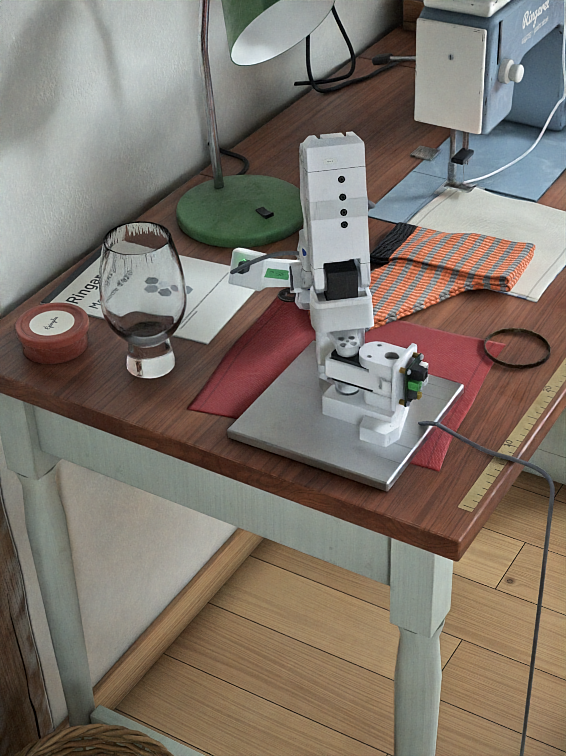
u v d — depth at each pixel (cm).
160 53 161.1
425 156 172.1
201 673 201.0
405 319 142.1
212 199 160.5
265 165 172.4
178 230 159.3
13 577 164.2
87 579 181.0
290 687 198.2
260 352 137.9
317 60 195.9
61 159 150.4
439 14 148.6
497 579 215.1
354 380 123.5
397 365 119.5
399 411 124.4
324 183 118.3
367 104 186.6
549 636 204.6
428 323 141.3
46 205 150.4
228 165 172.8
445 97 151.9
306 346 138.5
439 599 125.7
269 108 187.7
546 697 194.9
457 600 211.6
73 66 147.5
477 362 135.1
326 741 189.8
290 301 145.4
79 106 150.4
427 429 124.7
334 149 117.3
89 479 174.4
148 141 164.2
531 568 216.8
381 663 201.4
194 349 138.8
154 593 198.8
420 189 165.6
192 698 197.1
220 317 143.0
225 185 163.6
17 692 172.1
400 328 140.6
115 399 132.2
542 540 222.1
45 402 134.6
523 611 209.1
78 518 174.7
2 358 138.7
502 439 125.0
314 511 127.9
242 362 136.5
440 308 143.6
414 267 148.5
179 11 162.0
